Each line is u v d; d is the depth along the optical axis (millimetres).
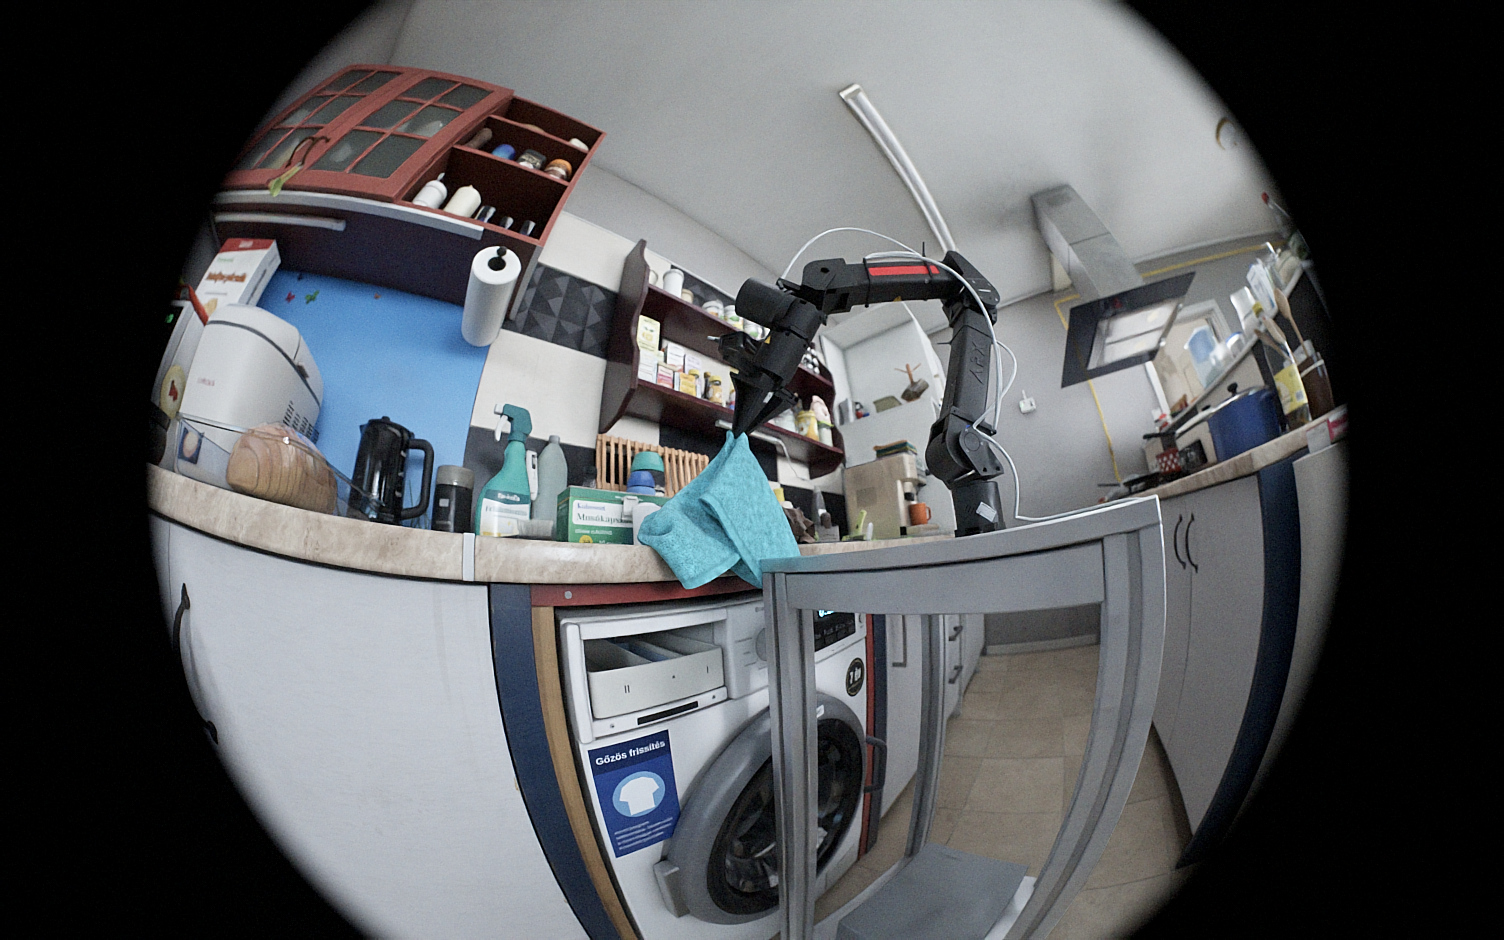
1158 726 313
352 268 360
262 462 92
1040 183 973
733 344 465
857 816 520
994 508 328
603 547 303
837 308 460
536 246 565
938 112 798
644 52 583
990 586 180
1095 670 1012
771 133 1033
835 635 569
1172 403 1697
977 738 948
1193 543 348
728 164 1194
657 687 327
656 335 954
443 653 184
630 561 320
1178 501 433
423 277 515
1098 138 504
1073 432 1648
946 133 896
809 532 601
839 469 1910
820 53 625
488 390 714
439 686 170
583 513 516
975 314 398
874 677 660
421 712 149
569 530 493
